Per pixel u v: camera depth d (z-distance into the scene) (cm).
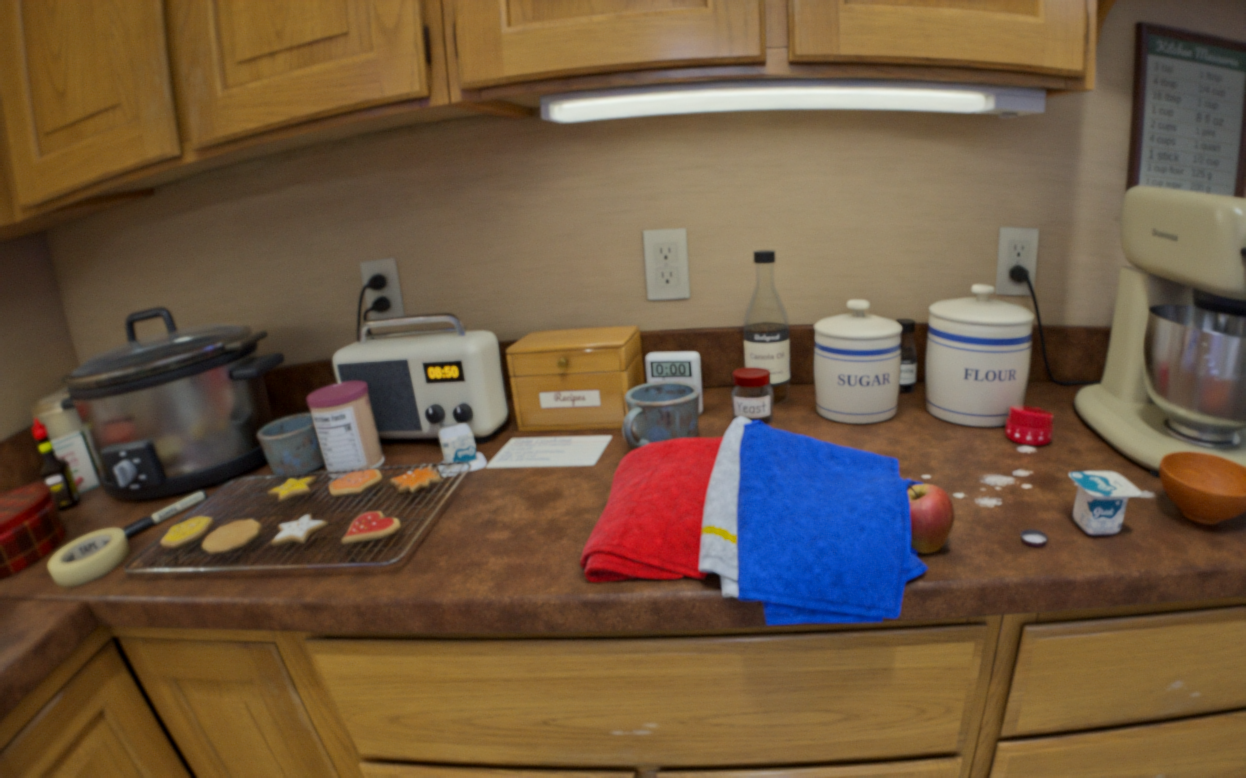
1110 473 70.9
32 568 68.7
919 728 72.6
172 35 62.1
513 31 65.3
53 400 93.3
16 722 52.8
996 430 96.5
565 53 66.8
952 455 88.9
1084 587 63.3
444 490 80.5
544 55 66.7
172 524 78.9
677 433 91.3
